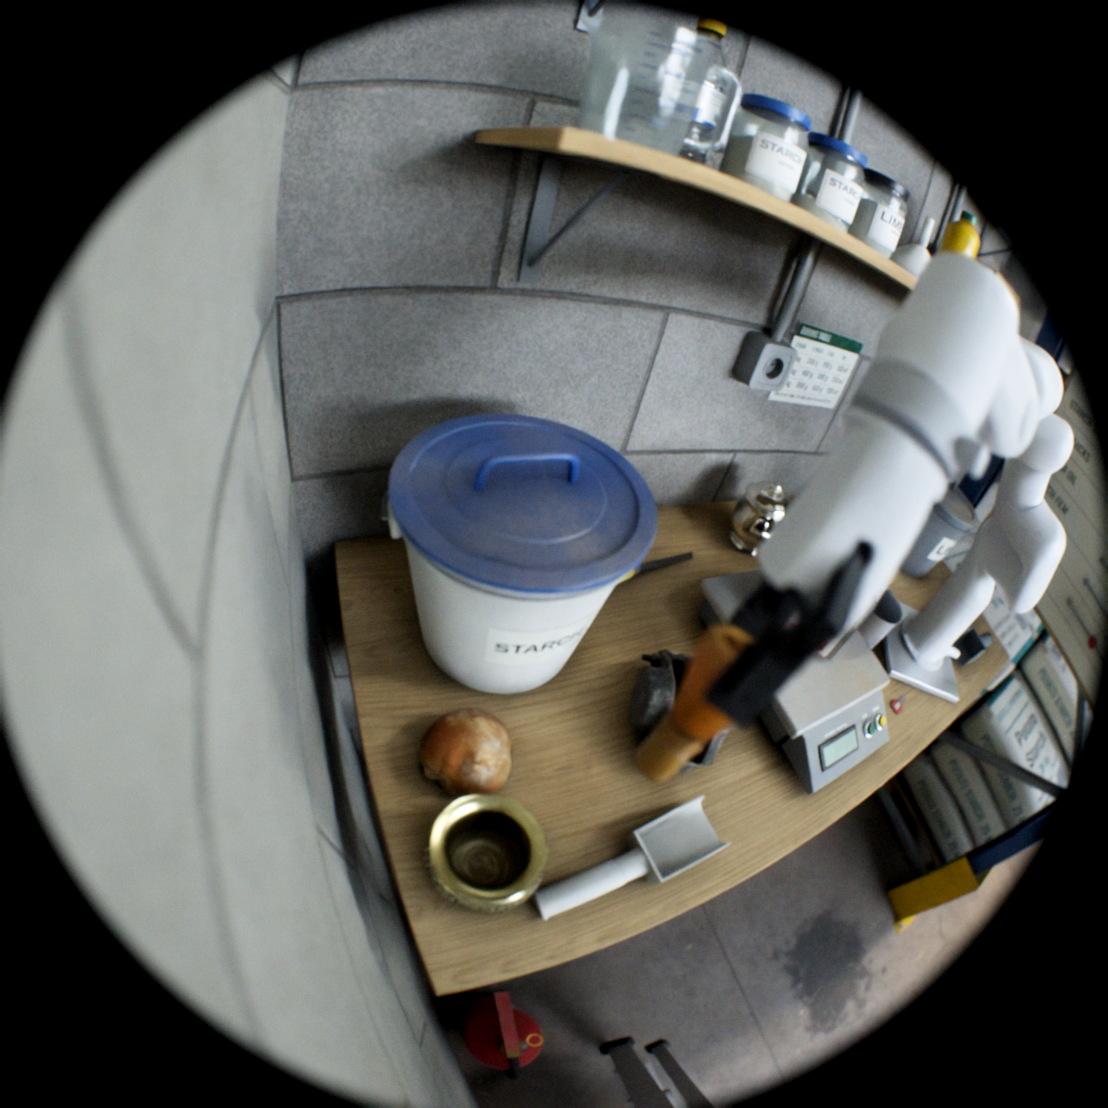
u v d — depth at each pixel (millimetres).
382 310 506
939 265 184
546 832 498
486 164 412
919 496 194
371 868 713
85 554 85
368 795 1272
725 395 782
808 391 830
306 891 238
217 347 221
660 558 830
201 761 145
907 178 500
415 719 562
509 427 577
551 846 488
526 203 462
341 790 622
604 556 459
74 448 78
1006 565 563
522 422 586
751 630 301
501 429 571
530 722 589
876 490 199
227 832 148
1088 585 639
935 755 1262
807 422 902
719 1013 938
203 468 204
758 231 559
